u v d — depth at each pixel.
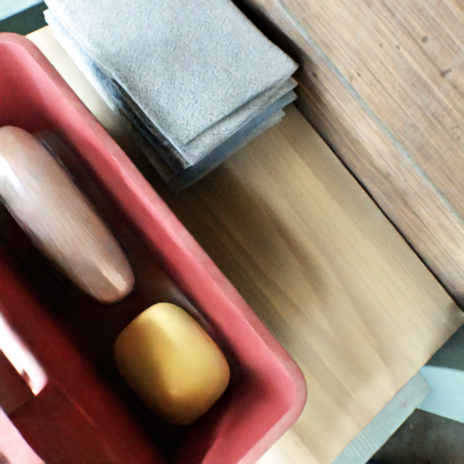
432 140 0.371
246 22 0.412
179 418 0.336
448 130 0.350
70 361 0.286
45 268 0.390
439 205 0.411
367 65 0.380
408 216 0.460
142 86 0.366
